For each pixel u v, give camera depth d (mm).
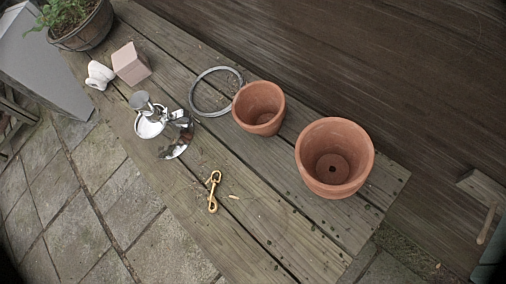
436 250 898
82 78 847
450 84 296
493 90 254
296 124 549
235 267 451
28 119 2003
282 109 459
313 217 456
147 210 1404
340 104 563
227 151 564
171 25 835
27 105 2265
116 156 1645
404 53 319
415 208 720
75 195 1598
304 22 419
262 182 511
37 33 1408
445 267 925
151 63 773
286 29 488
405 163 557
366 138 340
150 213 1391
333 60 454
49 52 1508
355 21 341
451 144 379
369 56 368
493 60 233
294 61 549
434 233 763
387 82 395
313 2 372
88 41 823
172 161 590
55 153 1831
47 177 1744
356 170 373
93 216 1481
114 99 745
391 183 446
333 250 422
